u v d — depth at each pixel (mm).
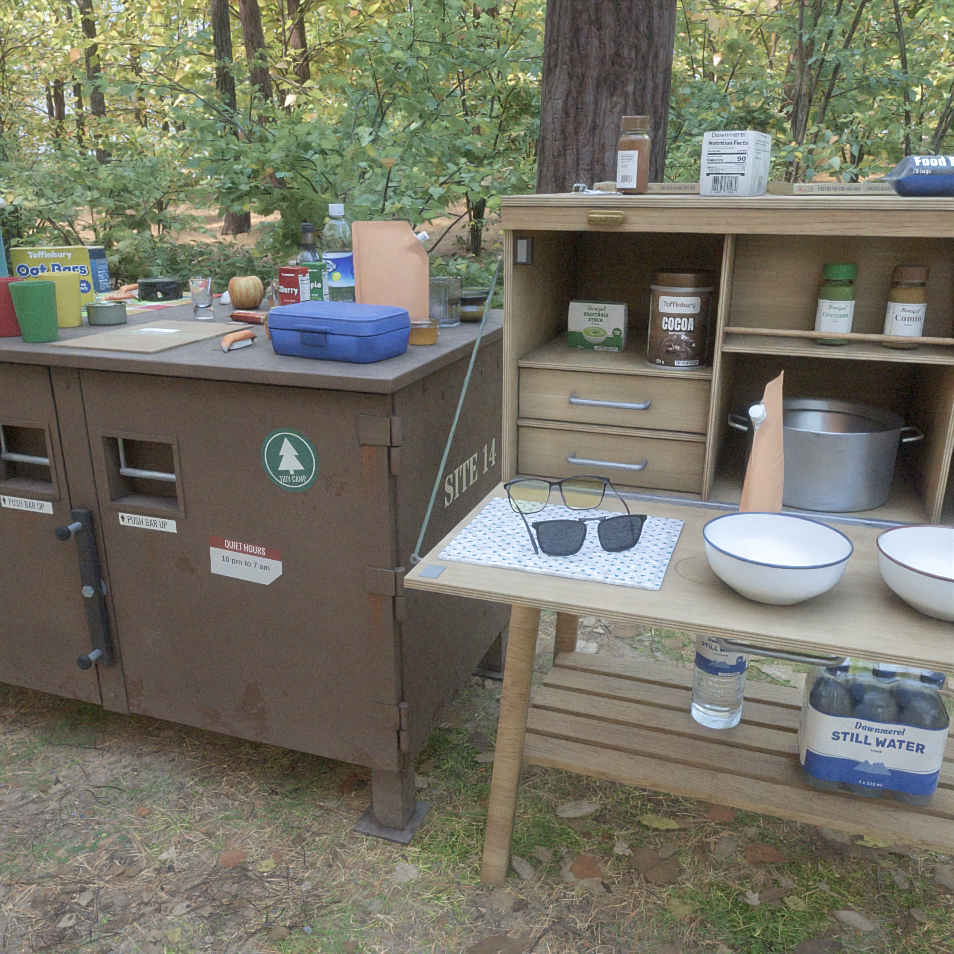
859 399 1451
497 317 1832
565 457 1283
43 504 1601
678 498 1215
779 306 1179
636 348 1346
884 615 890
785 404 1315
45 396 1521
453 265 4911
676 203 1077
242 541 1474
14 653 1755
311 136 4255
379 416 1314
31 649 1734
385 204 5110
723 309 1117
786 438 1162
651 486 1253
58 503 1589
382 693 1474
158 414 1451
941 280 1106
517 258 1182
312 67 31991
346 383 1287
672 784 1375
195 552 1516
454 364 1547
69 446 1538
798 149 8232
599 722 1532
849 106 8667
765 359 1482
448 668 1695
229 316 1774
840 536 941
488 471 1799
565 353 1307
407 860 1540
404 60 6011
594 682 1655
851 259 1133
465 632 1771
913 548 966
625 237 1497
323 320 1365
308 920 1414
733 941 1374
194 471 1463
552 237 1364
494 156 9729
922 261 1107
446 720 1937
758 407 968
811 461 1150
